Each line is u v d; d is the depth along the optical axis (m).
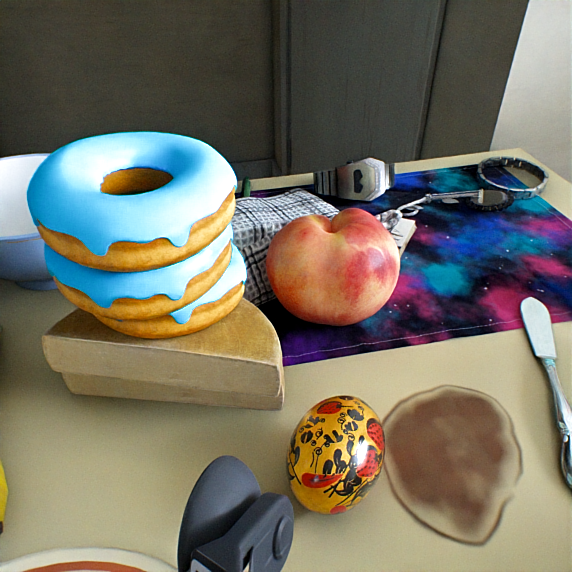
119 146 0.291
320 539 0.294
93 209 0.242
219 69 1.865
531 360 0.394
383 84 1.009
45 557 0.272
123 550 0.272
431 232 0.524
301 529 0.298
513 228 0.528
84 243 0.244
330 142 1.372
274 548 0.169
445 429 0.347
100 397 0.369
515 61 0.647
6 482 0.323
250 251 0.417
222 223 0.273
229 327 0.339
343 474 0.276
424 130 0.872
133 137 0.297
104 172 0.282
